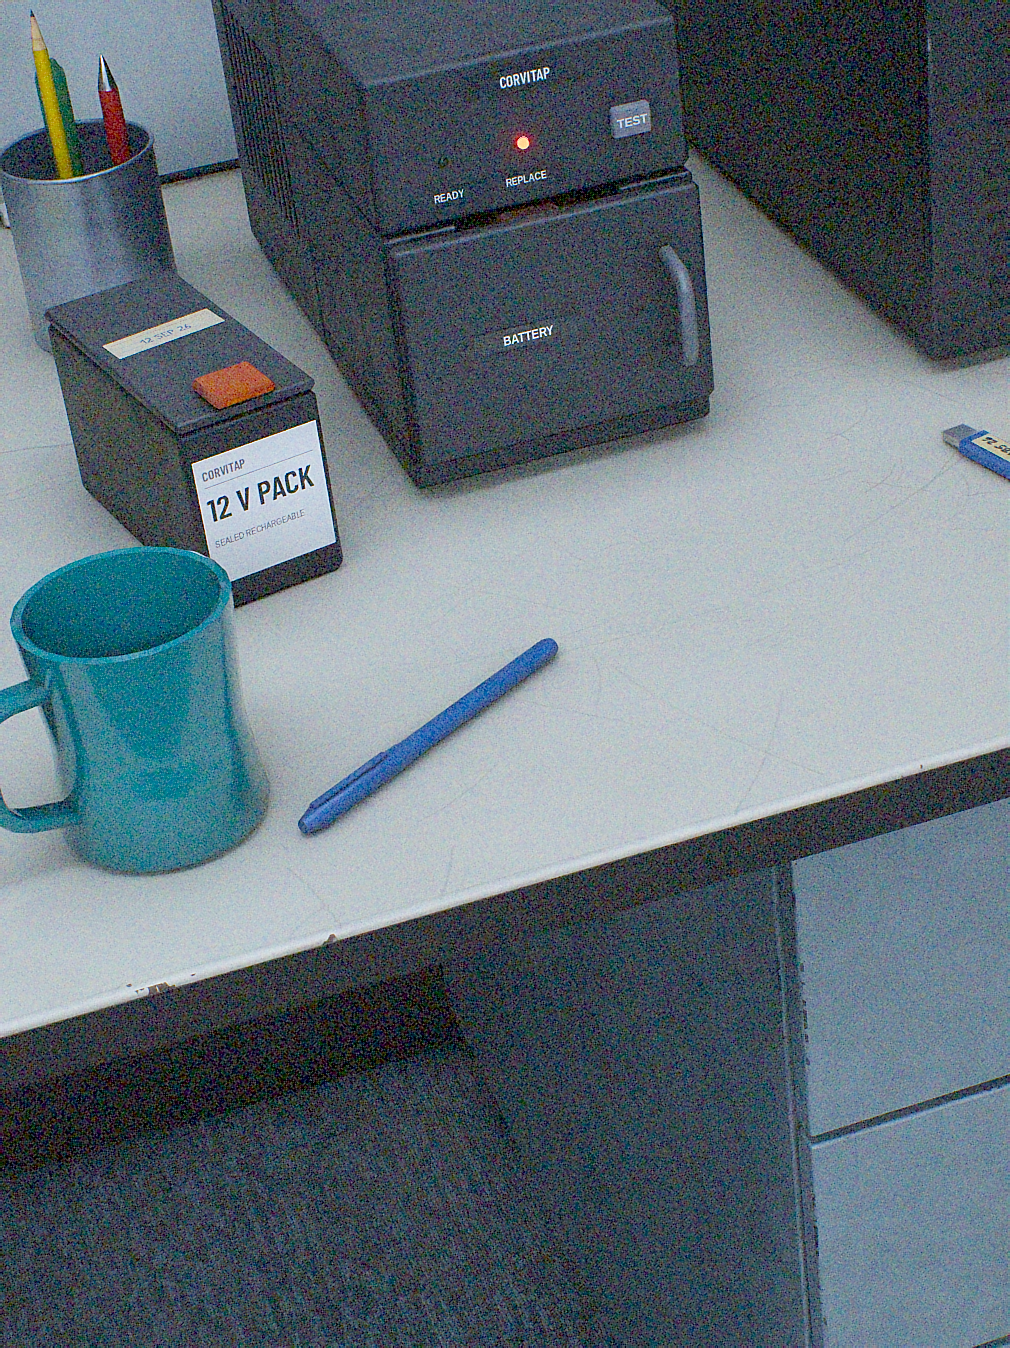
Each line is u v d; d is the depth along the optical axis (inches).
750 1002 44.80
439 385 46.64
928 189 47.98
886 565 44.59
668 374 47.97
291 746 42.00
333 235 49.45
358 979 38.43
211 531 44.73
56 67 53.56
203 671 38.22
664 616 44.01
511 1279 71.99
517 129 45.25
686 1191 53.15
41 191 52.77
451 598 45.24
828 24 50.61
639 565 45.47
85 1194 76.61
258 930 38.14
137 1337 71.71
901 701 41.19
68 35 61.91
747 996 44.88
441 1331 70.69
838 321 52.44
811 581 44.43
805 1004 42.26
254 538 45.22
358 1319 71.38
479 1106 77.90
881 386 49.96
